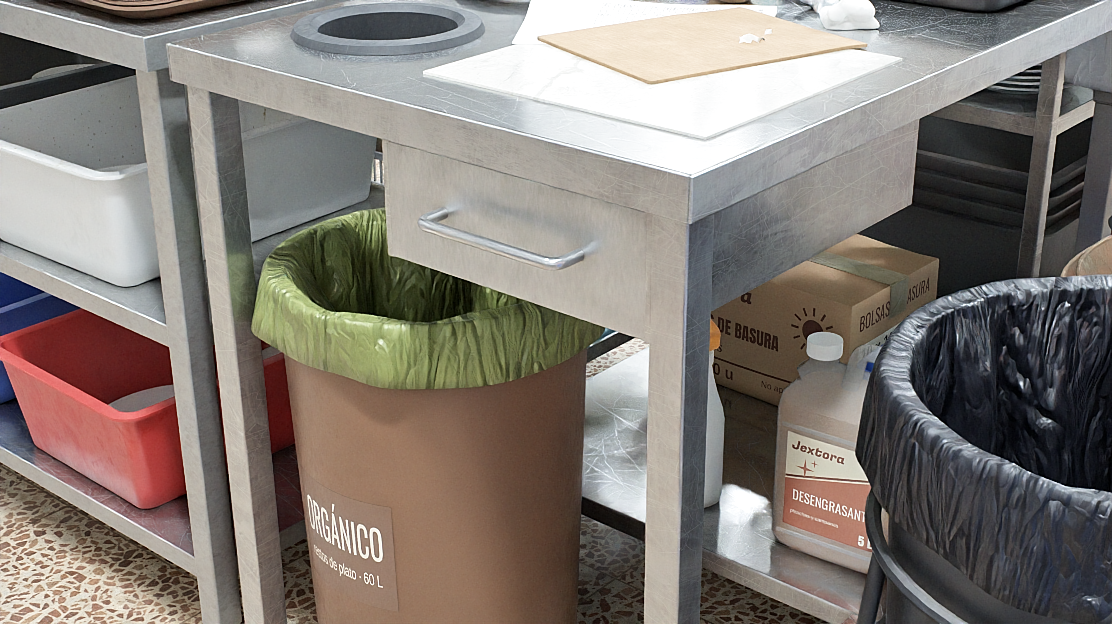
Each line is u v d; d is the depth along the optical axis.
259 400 1.843
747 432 2.253
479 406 1.686
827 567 1.928
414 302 1.946
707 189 1.271
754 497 2.084
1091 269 1.951
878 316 2.236
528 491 1.768
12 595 2.236
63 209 2.024
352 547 1.787
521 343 1.655
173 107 1.786
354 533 1.776
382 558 1.773
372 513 1.749
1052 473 1.612
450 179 1.458
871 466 1.427
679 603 1.440
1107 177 2.338
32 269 2.093
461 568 1.771
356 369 1.650
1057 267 2.641
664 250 1.310
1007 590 1.240
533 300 1.435
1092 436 1.637
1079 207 2.628
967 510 1.263
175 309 1.883
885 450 1.371
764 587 1.920
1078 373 1.599
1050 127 2.370
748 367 2.339
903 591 1.371
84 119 2.272
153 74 1.757
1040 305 1.582
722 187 1.288
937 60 1.578
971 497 1.258
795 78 1.509
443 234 1.429
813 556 1.951
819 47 1.605
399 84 1.511
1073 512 1.197
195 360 1.910
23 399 2.278
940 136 2.951
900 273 2.281
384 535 1.757
